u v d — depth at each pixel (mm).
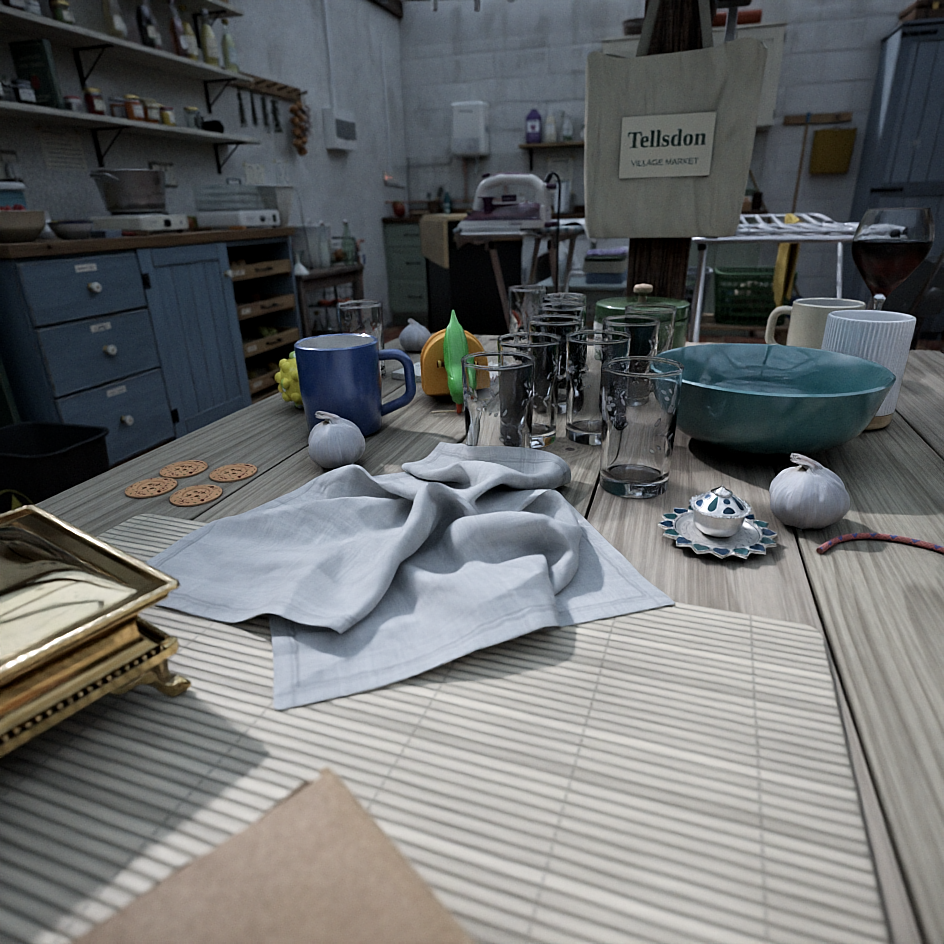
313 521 442
